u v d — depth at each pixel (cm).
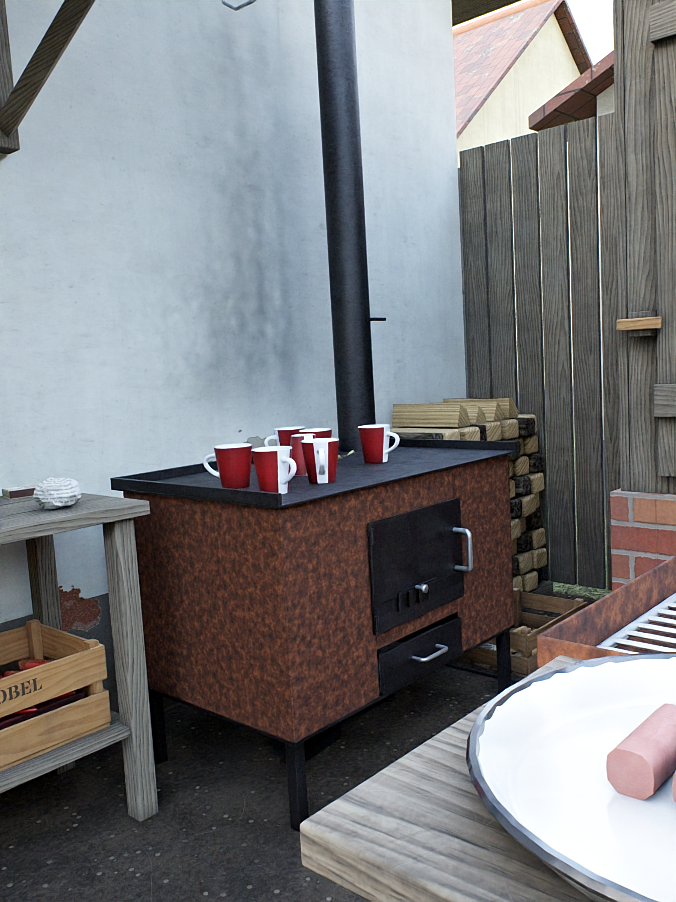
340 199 243.7
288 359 275.6
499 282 340.0
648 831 34.6
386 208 311.6
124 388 228.6
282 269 272.2
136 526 201.7
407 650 198.7
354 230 245.0
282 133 270.1
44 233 209.5
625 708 46.3
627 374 210.3
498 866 33.6
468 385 356.0
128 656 179.7
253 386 264.3
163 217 236.4
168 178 237.2
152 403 235.7
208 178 248.0
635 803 36.7
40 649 198.4
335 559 179.9
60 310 213.5
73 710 175.8
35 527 160.5
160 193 235.3
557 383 328.0
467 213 346.0
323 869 36.8
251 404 264.0
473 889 32.2
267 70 264.3
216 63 248.8
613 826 35.1
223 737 223.2
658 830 34.6
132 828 181.4
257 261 263.8
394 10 311.2
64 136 212.8
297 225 276.7
